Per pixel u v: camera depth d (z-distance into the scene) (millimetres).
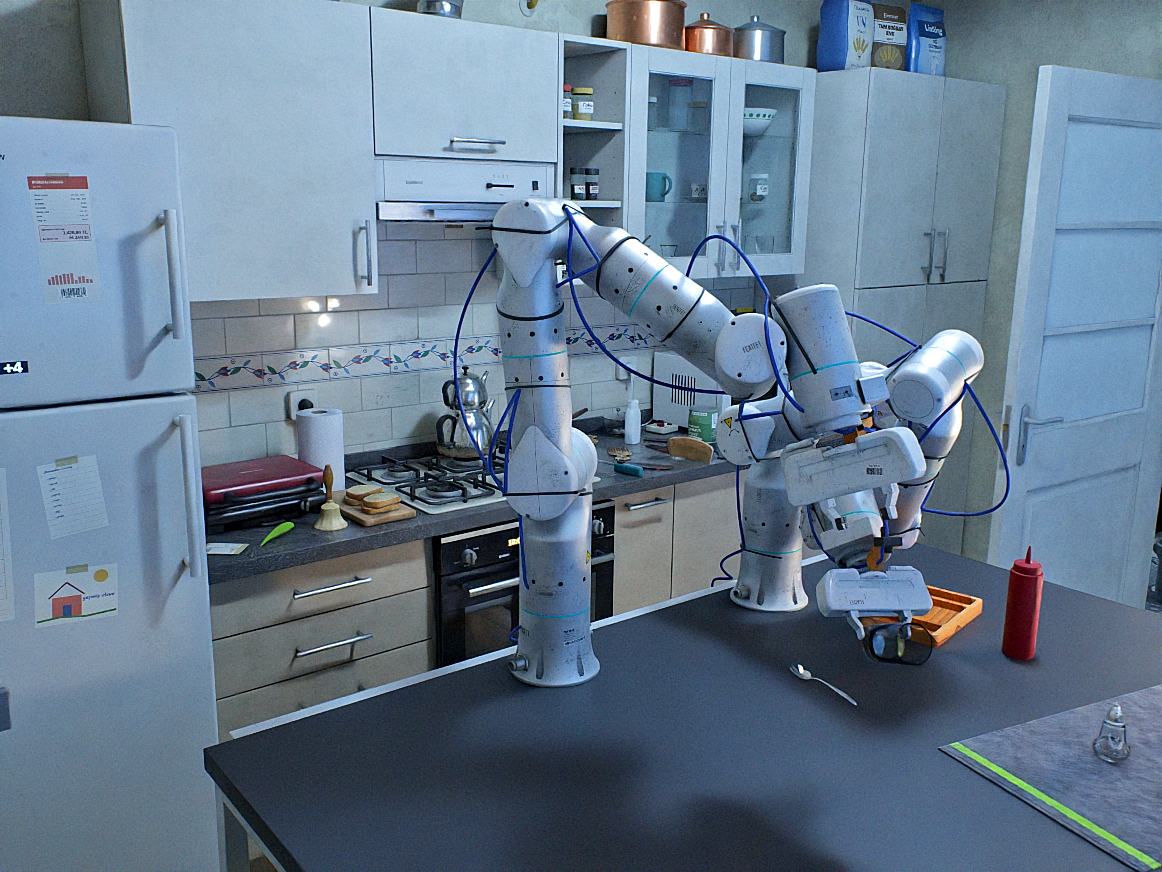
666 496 3238
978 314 4327
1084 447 3587
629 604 3219
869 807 1423
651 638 1965
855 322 3821
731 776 1494
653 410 3894
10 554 1976
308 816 1386
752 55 3607
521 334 1603
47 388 1966
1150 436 3848
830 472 1463
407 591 2703
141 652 2166
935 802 1438
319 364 3056
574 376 3673
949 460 4387
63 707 2088
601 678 1797
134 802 2214
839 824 1383
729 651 1912
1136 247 3575
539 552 1733
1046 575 3601
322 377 3069
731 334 1456
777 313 1474
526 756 1541
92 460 2037
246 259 2532
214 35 2397
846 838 1352
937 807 1426
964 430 4419
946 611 2091
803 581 2276
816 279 3933
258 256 2550
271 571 2403
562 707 1691
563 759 1533
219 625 2389
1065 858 1320
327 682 2594
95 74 2474
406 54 2702
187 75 2376
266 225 2549
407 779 1476
